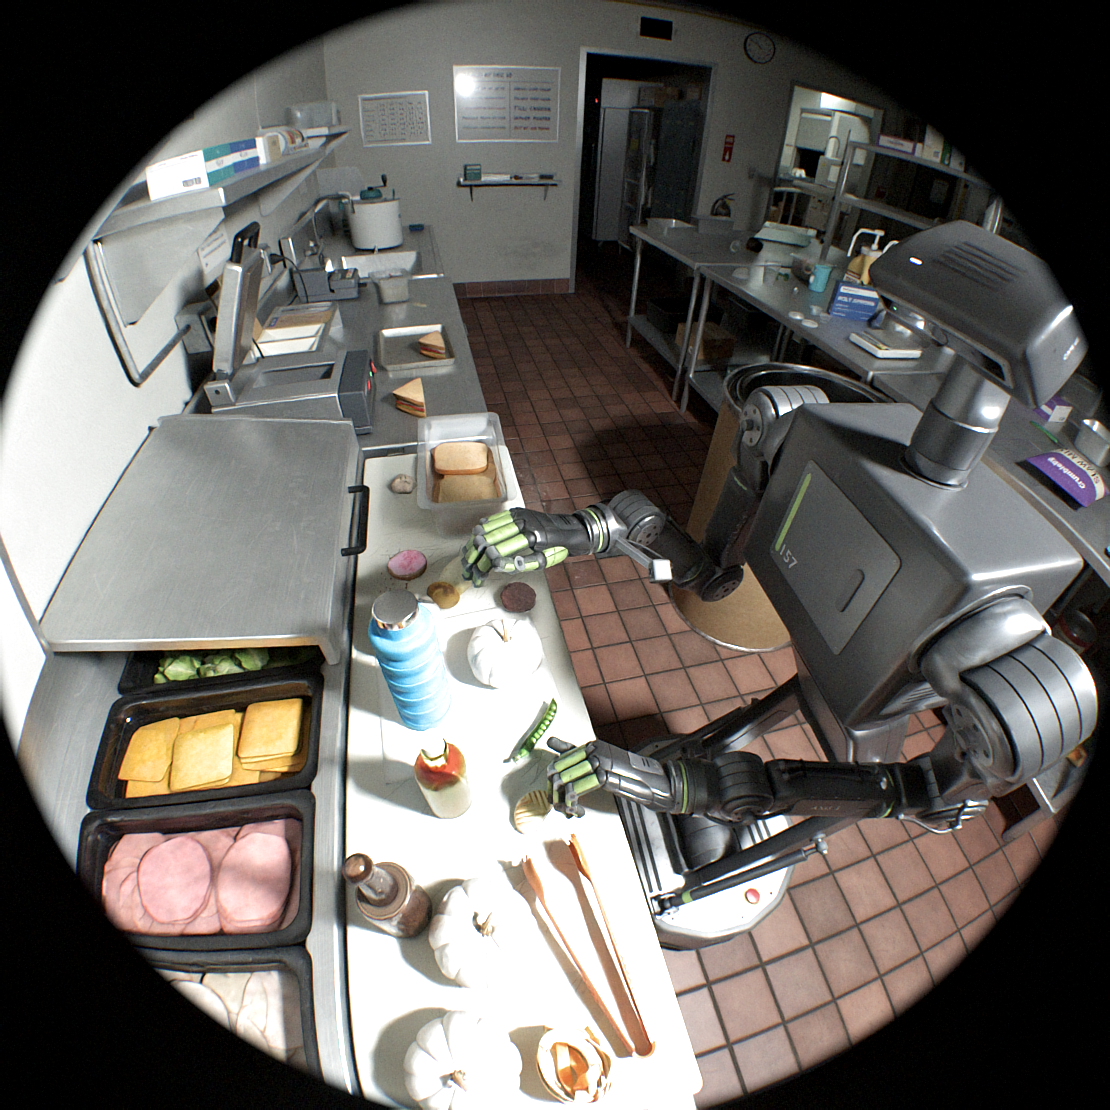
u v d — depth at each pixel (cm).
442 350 154.7
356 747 64.3
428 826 57.6
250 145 108.8
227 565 71.5
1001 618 35.2
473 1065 36.4
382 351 159.0
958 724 38.0
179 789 59.6
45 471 67.4
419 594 75.4
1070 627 143.9
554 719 68.2
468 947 43.5
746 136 431.4
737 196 471.5
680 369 319.5
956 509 40.6
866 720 49.8
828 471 49.8
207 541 74.0
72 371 74.7
